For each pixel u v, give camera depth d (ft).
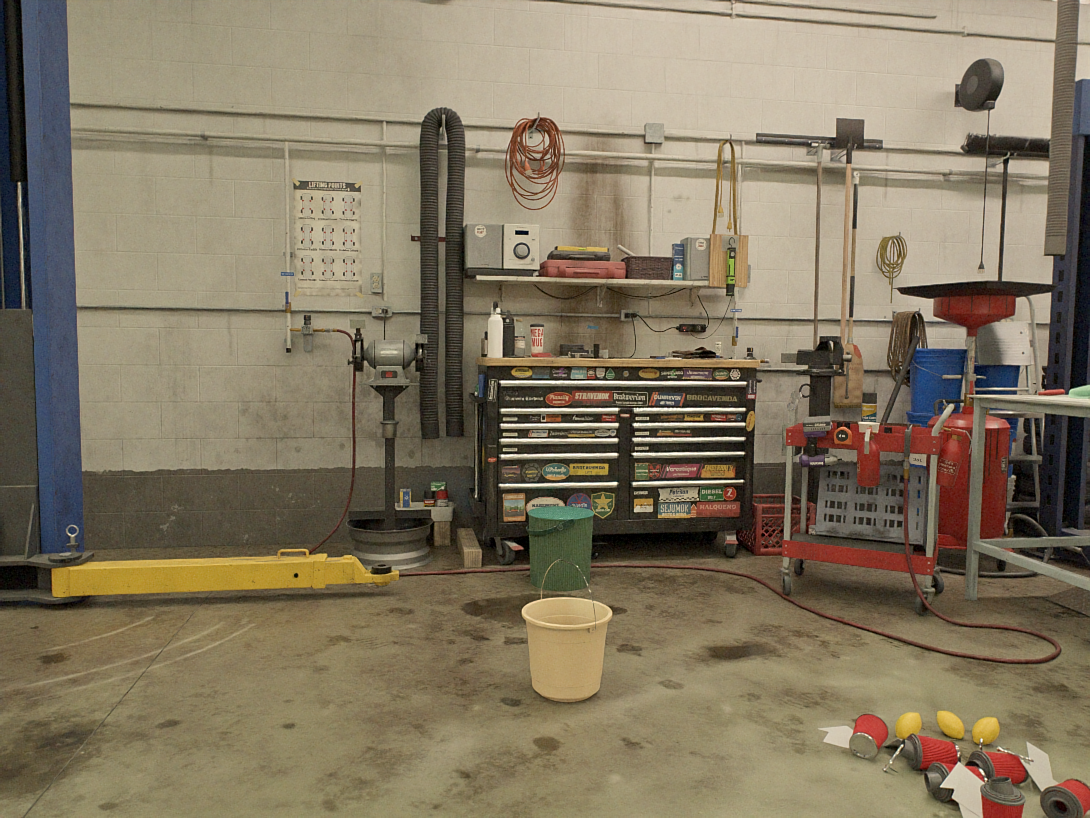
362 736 7.474
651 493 13.729
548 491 13.436
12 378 11.183
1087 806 6.160
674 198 15.528
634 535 15.828
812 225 16.023
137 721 7.730
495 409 13.191
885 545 11.414
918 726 7.445
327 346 14.686
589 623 8.101
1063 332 14.049
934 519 11.064
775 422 16.205
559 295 15.307
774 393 16.156
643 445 13.643
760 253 15.891
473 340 15.107
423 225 14.296
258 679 8.742
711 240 14.796
